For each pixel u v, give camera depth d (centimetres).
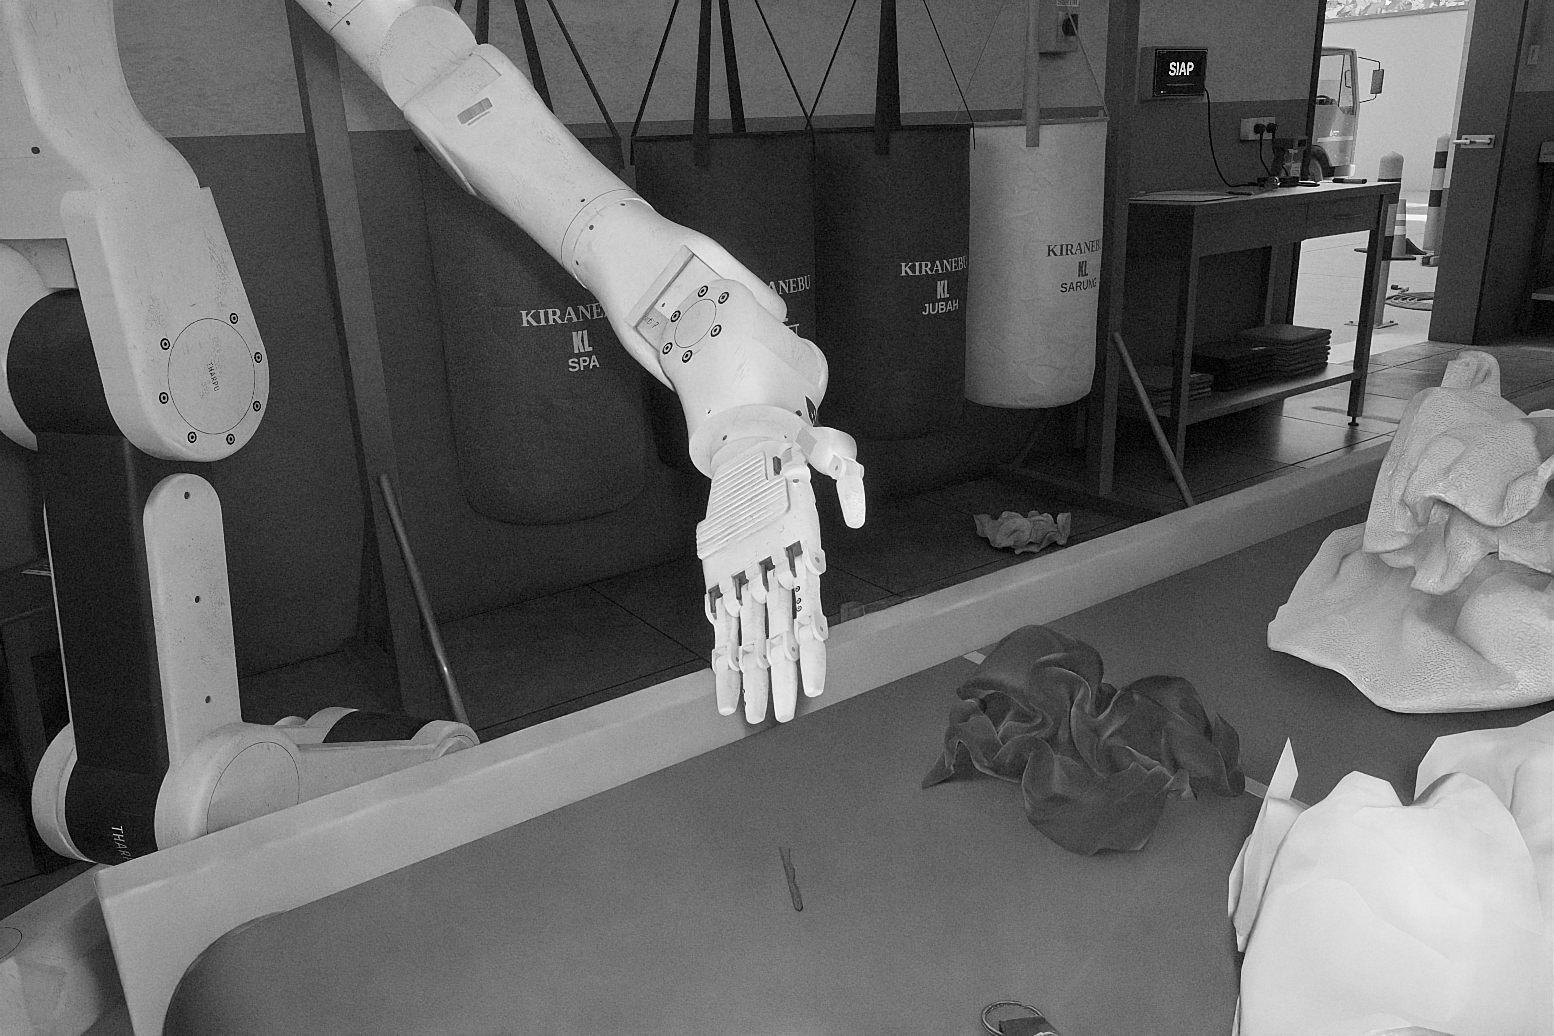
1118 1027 46.8
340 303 215.7
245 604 268.5
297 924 55.0
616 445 237.0
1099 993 48.6
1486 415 80.7
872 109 337.2
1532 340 589.6
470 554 297.9
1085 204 300.0
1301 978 37.9
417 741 142.7
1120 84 321.8
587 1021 48.2
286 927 54.8
